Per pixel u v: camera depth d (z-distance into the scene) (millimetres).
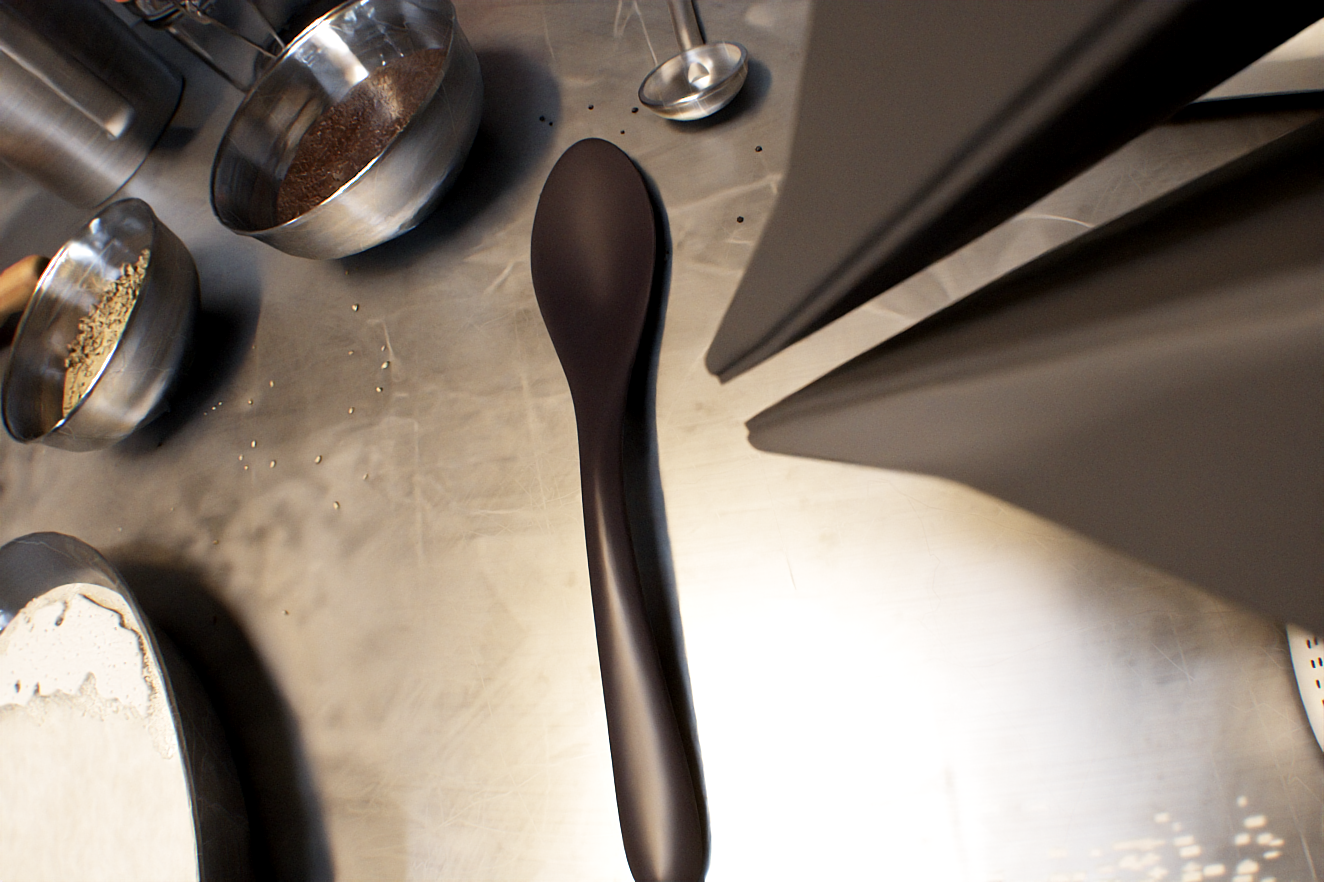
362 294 257
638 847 154
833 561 168
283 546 231
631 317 202
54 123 332
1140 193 168
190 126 367
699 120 227
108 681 217
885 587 162
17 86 308
